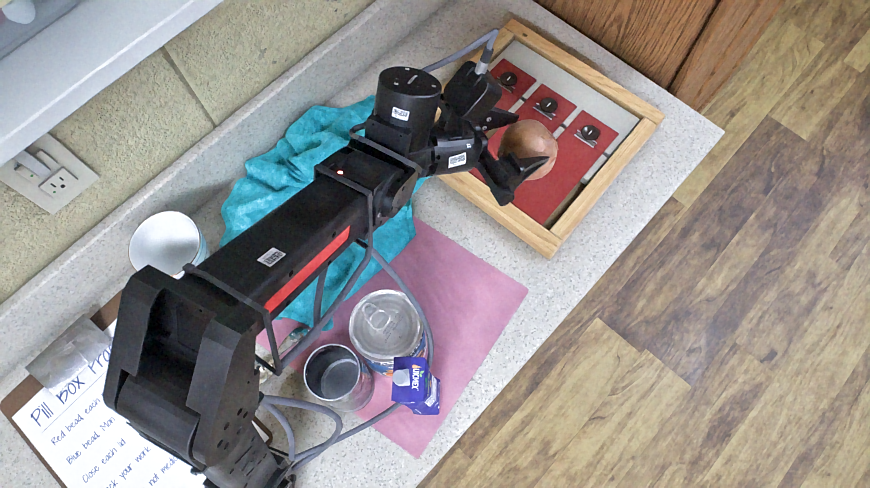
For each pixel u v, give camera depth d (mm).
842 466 1401
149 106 669
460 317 776
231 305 355
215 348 334
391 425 724
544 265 803
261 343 765
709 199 1680
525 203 810
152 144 712
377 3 854
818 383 1478
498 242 816
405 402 584
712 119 1783
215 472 440
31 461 711
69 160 626
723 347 1517
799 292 1571
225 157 807
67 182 639
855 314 1546
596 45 946
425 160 586
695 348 1517
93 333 757
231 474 462
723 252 1617
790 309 1553
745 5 942
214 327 335
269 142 862
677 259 1611
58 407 732
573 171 829
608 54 939
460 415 729
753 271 1595
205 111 745
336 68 867
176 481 698
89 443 715
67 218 684
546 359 1510
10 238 638
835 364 1496
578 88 887
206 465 365
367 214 502
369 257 518
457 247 813
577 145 845
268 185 848
